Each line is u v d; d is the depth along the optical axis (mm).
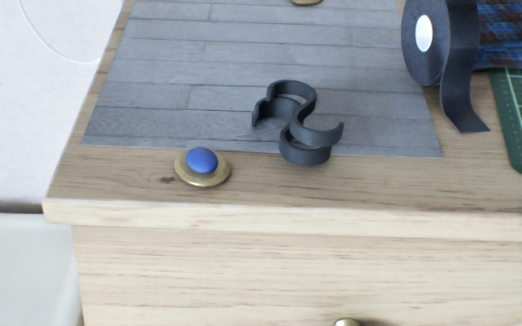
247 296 555
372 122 582
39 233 1013
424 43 627
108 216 501
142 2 752
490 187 519
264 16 734
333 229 503
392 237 521
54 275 949
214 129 567
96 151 541
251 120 579
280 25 718
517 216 495
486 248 524
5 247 988
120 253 535
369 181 521
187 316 568
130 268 542
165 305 562
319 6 757
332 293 552
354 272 540
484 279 541
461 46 580
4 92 994
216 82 625
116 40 685
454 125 579
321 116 587
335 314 564
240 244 527
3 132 1029
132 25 709
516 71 652
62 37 948
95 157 535
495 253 527
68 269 958
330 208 496
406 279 542
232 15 733
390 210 496
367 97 612
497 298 551
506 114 593
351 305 558
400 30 717
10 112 1011
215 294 555
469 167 538
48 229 1020
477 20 580
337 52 676
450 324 567
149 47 673
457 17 576
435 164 540
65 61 966
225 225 503
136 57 657
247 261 536
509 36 687
